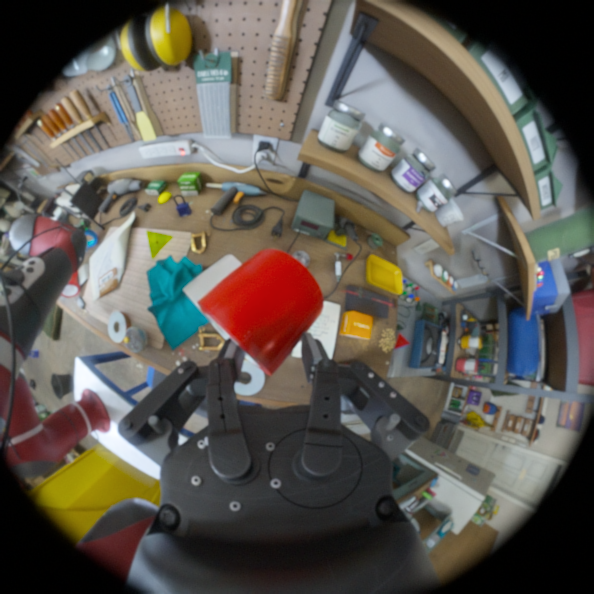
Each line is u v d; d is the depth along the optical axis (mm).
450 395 1655
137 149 214
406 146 180
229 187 384
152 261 334
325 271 433
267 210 430
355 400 78
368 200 411
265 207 430
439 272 509
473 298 560
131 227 329
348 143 179
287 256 124
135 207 325
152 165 307
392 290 443
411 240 501
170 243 352
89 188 187
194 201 389
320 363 86
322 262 436
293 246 426
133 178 307
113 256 274
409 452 961
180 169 324
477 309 724
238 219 403
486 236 242
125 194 329
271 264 118
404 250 581
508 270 259
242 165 370
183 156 305
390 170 245
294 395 366
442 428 1403
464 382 485
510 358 257
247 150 310
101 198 267
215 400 51
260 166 372
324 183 401
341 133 157
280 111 165
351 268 454
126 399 295
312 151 192
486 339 879
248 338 93
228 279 114
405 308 716
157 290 324
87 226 204
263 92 120
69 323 719
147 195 353
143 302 314
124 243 290
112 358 438
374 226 470
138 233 330
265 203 433
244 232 405
